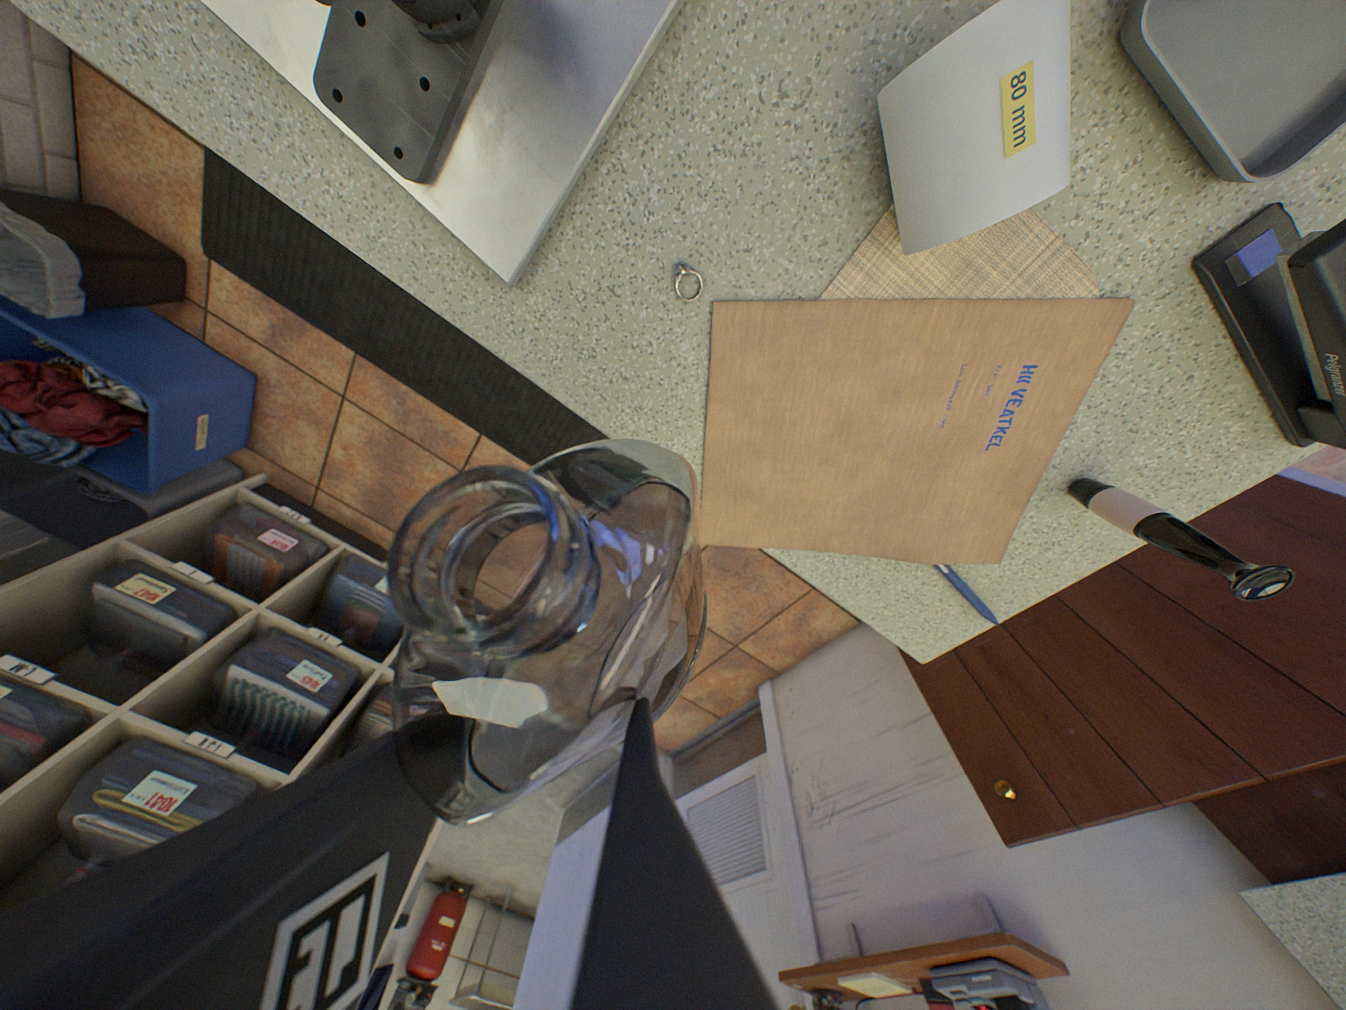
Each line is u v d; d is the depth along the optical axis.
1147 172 0.231
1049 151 0.181
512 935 3.798
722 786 1.796
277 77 0.251
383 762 0.073
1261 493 0.854
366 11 0.215
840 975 0.868
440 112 0.233
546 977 1.800
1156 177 0.232
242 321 1.240
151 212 1.112
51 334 1.002
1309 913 0.560
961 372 0.289
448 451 1.394
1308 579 0.717
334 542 1.510
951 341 0.280
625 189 0.261
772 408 0.318
